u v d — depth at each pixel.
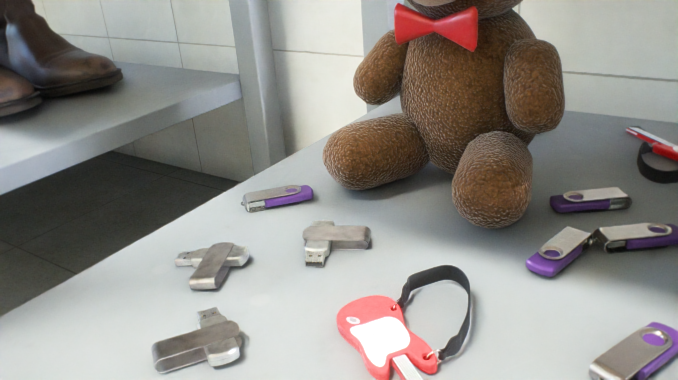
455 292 0.353
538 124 0.400
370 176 0.465
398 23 0.433
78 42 1.191
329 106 0.887
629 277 0.354
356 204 0.469
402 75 0.481
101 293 0.378
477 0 0.402
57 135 0.688
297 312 0.346
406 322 0.330
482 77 0.427
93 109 0.780
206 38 0.979
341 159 0.459
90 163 1.218
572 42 0.656
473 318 0.329
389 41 0.477
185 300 0.365
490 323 0.324
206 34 0.975
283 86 0.924
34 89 0.862
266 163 0.904
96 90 0.875
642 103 0.639
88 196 1.065
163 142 1.159
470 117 0.440
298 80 0.902
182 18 0.993
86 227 0.952
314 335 0.326
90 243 0.901
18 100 0.745
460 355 0.303
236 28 0.831
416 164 0.483
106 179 1.132
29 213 1.016
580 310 0.329
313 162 0.556
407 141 0.472
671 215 0.418
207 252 0.399
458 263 0.381
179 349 0.307
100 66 0.842
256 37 0.824
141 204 1.017
